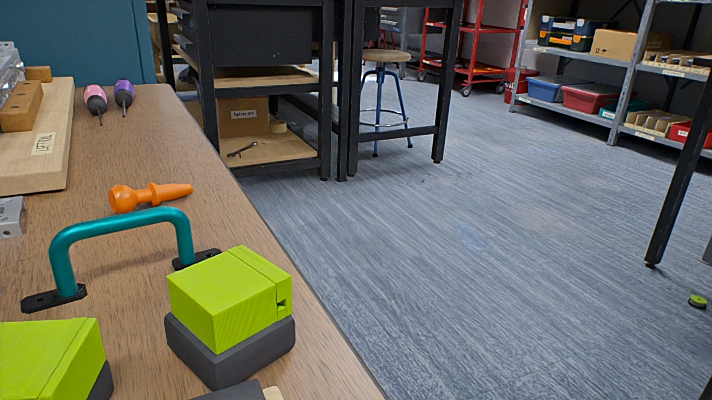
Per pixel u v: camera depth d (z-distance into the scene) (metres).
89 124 0.587
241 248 0.252
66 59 0.792
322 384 0.227
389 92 4.326
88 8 0.778
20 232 0.339
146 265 0.313
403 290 1.557
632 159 2.872
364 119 3.452
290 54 2.093
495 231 1.959
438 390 1.182
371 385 0.228
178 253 0.309
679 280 1.683
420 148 2.900
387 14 4.936
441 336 1.362
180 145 0.531
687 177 1.589
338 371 0.235
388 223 1.984
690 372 1.278
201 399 0.111
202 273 0.230
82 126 0.579
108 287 0.289
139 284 0.293
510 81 4.010
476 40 4.050
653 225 2.070
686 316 1.497
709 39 2.952
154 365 0.234
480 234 1.930
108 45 0.810
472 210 2.132
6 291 0.282
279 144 2.422
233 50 1.978
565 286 1.618
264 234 0.356
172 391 0.220
